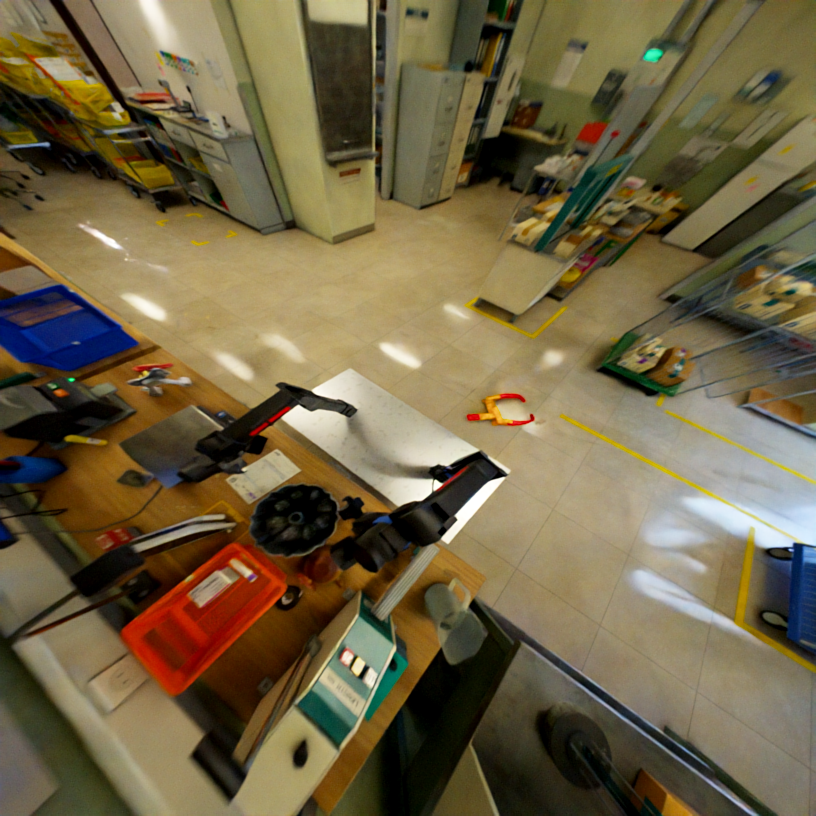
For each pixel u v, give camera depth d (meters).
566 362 2.369
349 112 2.108
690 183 3.657
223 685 0.559
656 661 1.295
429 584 0.692
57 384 0.754
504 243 3.461
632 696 1.218
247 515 0.735
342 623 0.561
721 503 1.784
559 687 0.639
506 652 0.697
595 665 1.264
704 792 0.572
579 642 1.305
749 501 1.814
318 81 1.832
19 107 3.491
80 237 2.622
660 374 2.025
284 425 1.765
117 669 0.485
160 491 0.745
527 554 1.494
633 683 1.243
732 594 1.491
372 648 0.509
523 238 1.898
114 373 0.932
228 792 0.304
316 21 1.611
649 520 1.671
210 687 0.556
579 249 1.978
